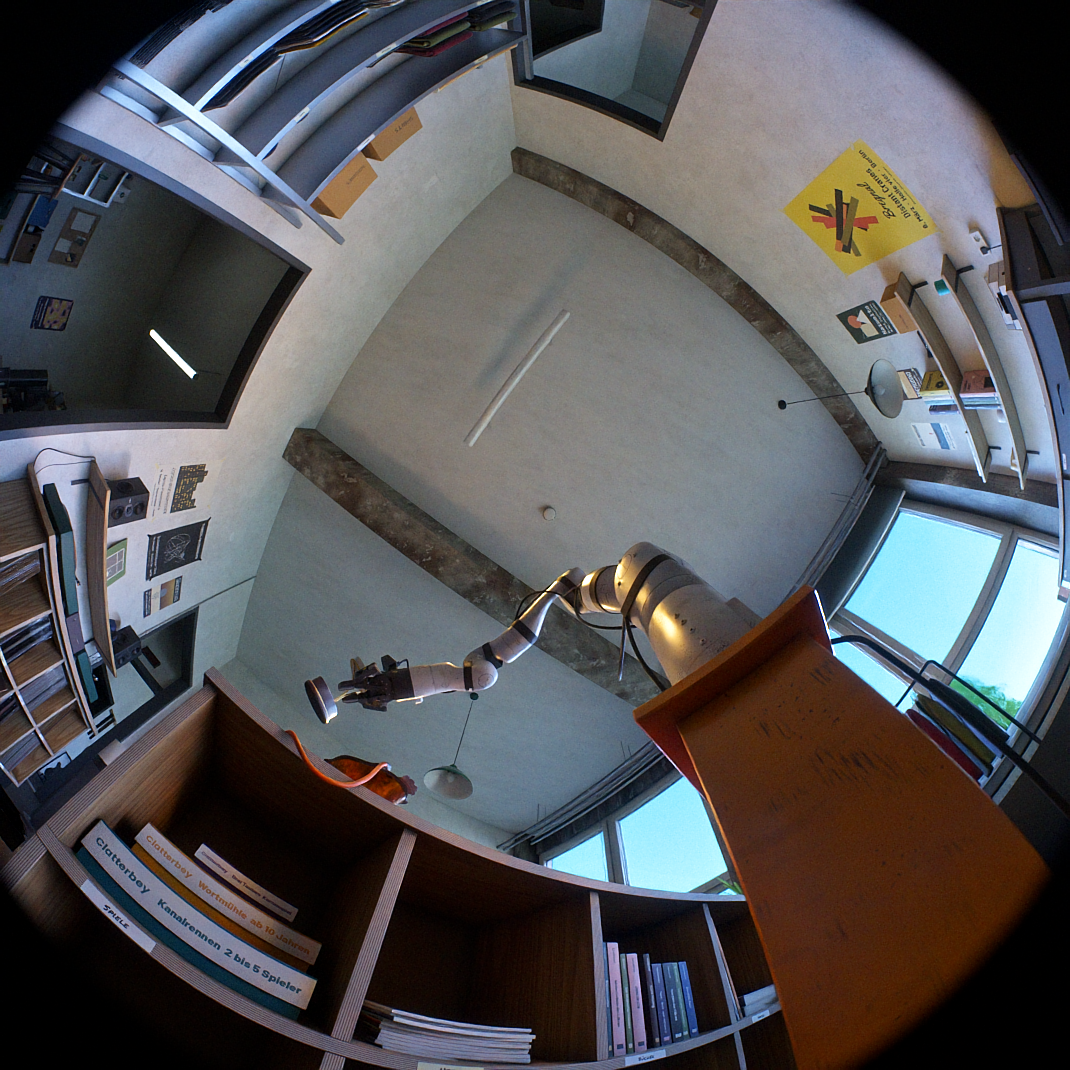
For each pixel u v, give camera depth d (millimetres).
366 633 3177
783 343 2208
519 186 2147
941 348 861
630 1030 144
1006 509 877
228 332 2533
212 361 2610
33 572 388
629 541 2836
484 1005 256
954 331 731
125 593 1337
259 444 2155
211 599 2478
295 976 108
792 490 2642
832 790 84
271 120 404
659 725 188
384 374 2624
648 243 2235
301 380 2165
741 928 450
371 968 159
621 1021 164
